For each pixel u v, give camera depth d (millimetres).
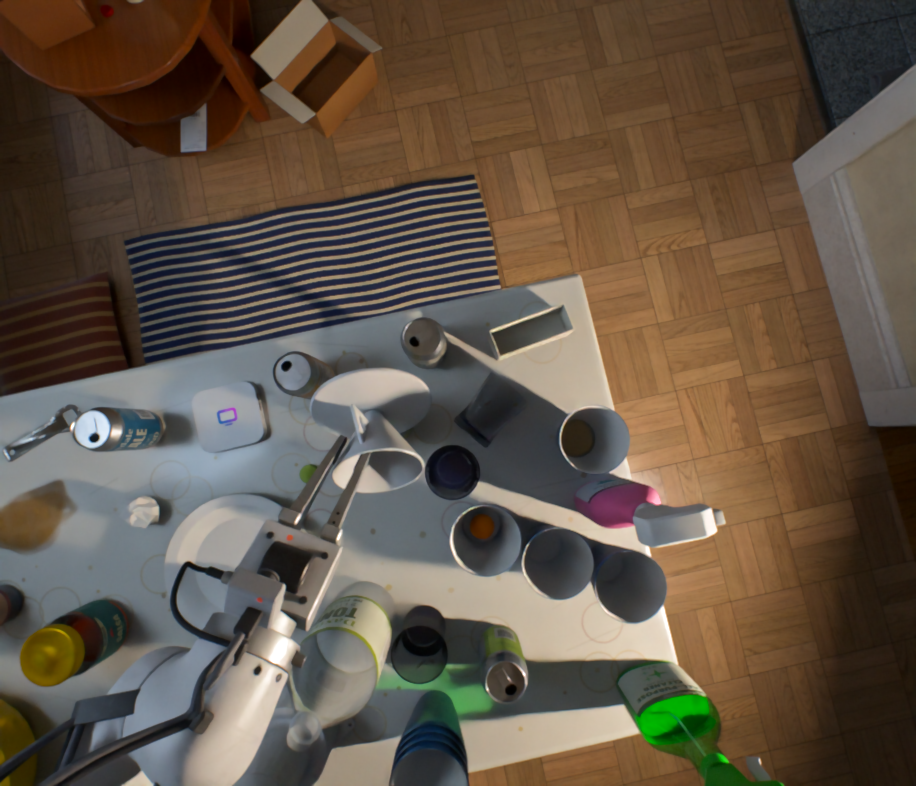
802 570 1480
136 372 791
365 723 745
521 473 775
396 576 762
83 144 1600
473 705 746
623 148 1592
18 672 753
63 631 657
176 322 1540
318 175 1589
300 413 784
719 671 1457
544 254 1564
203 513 745
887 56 1615
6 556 767
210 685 298
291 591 394
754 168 1585
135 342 1545
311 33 1490
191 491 774
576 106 1605
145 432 728
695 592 1476
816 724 1443
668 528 513
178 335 1537
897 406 1403
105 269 1518
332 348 792
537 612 757
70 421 784
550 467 775
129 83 1131
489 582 761
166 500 773
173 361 793
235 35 1523
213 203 1582
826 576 1478
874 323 1421
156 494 774
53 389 789
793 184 1580
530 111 1604
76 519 771
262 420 771
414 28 1629
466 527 767
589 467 698
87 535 769
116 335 1495
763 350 1536
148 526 770
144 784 354
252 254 1559
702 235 1567
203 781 311
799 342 1538
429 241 1562
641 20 1629
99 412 663
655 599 659
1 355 1455
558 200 1579
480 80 1614
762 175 1583
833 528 1490
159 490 775
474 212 1566
